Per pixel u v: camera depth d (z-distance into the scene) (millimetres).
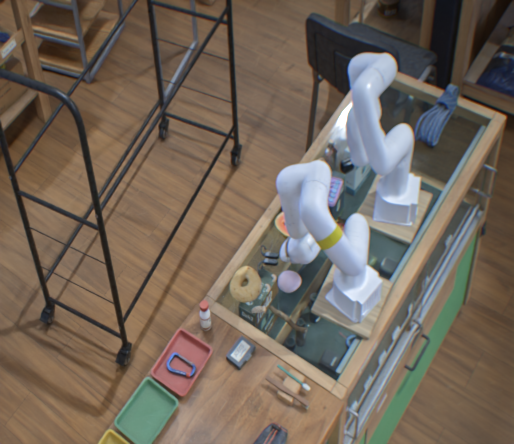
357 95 2463
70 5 4688
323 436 2385
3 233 4457
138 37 5165
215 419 2487
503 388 3376
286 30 4908
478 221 3151
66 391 3808
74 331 3991
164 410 2536
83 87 5004
